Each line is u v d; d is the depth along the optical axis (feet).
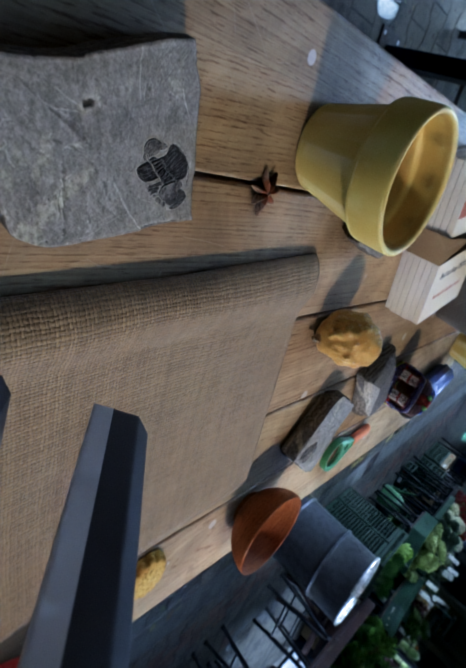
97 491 0.171
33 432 0.965
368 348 1.646
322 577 8.942
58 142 0.656
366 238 1.096
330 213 1.458
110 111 0.691
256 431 1.759
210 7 0.833
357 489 16.376
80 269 0.889
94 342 0.903
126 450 0.198
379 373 2.311
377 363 2.352
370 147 0.992
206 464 1.585
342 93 1.224
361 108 1.086
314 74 1.112
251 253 1.257
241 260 1.239
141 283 0.978
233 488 1.829
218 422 1.512
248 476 1.945
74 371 0.956
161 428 1.294
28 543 1.111
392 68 1.338
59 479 1.088
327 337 1.688
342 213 1.137
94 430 0.201
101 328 0.899
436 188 1.198
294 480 2.410
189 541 1.818
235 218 1.145
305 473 2.491
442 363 3.809
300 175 1.216
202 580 9.494
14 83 0.583
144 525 1.462
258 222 1.218
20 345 0.787
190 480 1.554
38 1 0.640
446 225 1.877
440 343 3.418
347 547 9.142
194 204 1.025
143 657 9.090
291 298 1.383
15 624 1.208
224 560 9.888
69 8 0.671
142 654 8.997
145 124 0.744
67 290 0.862
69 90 0.635
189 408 1.350
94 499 0.167
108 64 0.656
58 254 0.841
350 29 1.131
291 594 16.508
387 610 17.376
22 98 0.597
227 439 1.613
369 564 8.923
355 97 1.273
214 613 11.074
